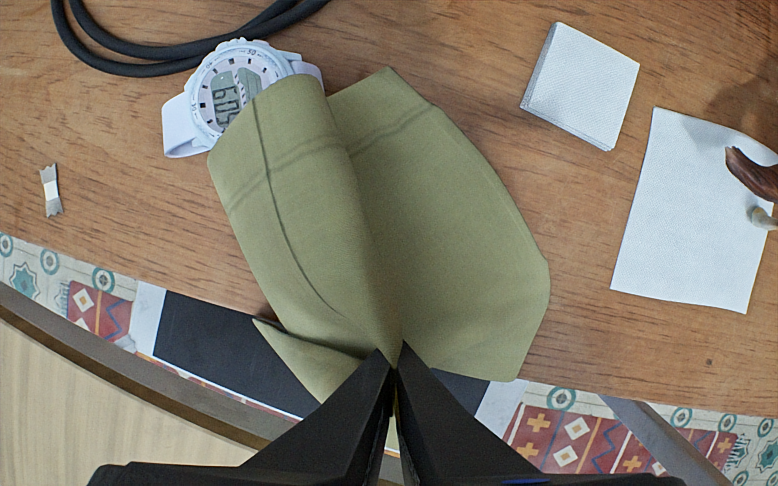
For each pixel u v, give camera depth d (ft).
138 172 0.768
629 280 0.769
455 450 0.246
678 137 0.735
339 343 0.532
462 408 0.290
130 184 0.771
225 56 0.549
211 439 0.712
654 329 0.782
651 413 1.682
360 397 0.304
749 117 0.726
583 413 3.753
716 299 0.769
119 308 3.715
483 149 0.752
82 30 0.735
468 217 0.518
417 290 0.518
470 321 0.526
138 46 0.714
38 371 0.710
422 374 0.338
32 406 0.720
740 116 0.727
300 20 0.731
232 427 0.752
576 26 0.720
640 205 0.753
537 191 0.758
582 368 0.793
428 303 0.519
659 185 0.747
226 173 0.556
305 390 2.892
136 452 0.721
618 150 0.745
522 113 0.743
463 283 0.521
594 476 0.173
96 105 0.754
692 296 0.770
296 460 0.234
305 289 0.442
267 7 0.729
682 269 0.764
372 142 0.524
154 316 3.204
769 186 0.550
